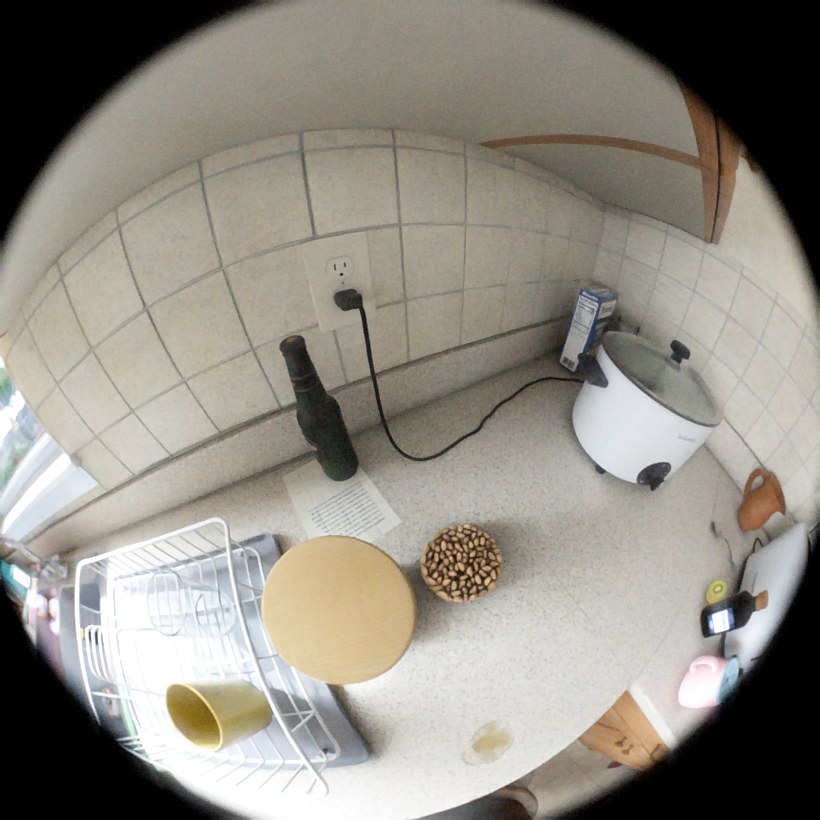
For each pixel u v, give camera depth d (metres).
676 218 0.159
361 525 0.317
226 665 0.146
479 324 0.431
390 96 0.086
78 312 0.093
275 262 0.221
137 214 0.092
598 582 0.210
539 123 0.099
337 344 0.331
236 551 0.253
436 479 0.364
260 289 0.232
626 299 0.443
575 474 0.339
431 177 0.222
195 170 0.103
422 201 0.243
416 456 0.397
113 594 0.143
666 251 0.266
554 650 0.162
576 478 0.333
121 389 0.183
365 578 0.129
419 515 0.324
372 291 0.298
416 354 0.408
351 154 0.170
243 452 0.341
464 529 0.275
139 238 0.110
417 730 0.111
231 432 0.322
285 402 0.344
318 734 0.097
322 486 0.364
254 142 0.115
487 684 0.149
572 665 0.138
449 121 0.136
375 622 0.109
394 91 0.078
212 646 0.161
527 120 0.100
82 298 0.090
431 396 0.475
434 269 0.320
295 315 0.274
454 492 0.345
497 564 0.235
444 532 0.276
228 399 0.291
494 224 0.304
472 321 0.418
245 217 0.170
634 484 0.300
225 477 0.350
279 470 0.388
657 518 0.242
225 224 0.164
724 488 0.208
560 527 0.282
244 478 0.374
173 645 0.126
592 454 0.336
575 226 0.365
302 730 0.098
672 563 0.177
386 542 0.298
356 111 0.108
